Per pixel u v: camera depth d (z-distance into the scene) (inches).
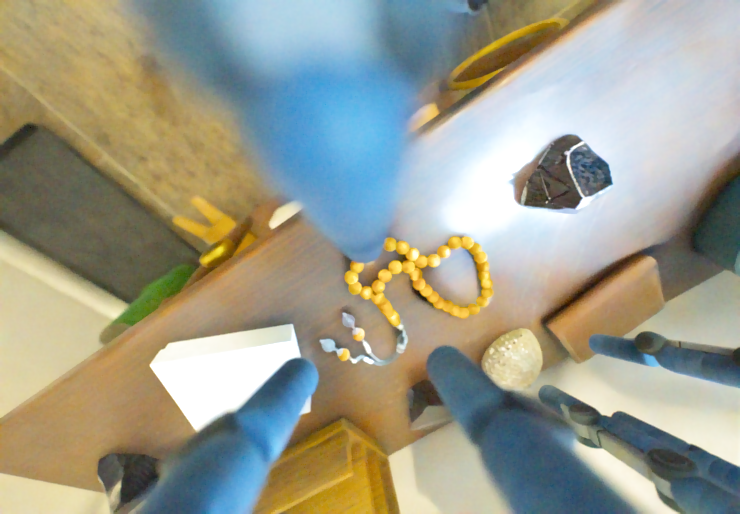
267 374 7.06
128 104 27.14
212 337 6.91
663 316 12.22
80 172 28.89
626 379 11.28
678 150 7.32
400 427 11.57
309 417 9.71
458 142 5.83
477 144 5.95
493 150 6.11
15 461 7.60
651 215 8.38
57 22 23.38
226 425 2.09
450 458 12.57
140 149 29.22
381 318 8.00
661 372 10.85
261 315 6.97
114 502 7.68
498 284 8.40
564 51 5.38
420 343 9.00
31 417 6.96
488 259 7.77
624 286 8.85
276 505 8.84
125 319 24.02
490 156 6.16
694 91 6.51
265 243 6.07
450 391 2.64
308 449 9.88
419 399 8.90
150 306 26.62
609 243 8.60
